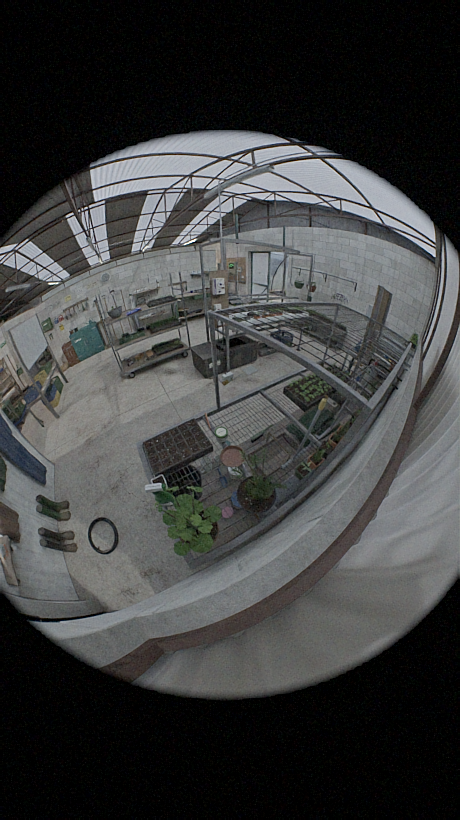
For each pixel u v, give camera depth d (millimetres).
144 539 1246
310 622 87
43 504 1057
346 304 2815
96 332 3589
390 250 1105
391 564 92
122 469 1736
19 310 2753
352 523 252
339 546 218
